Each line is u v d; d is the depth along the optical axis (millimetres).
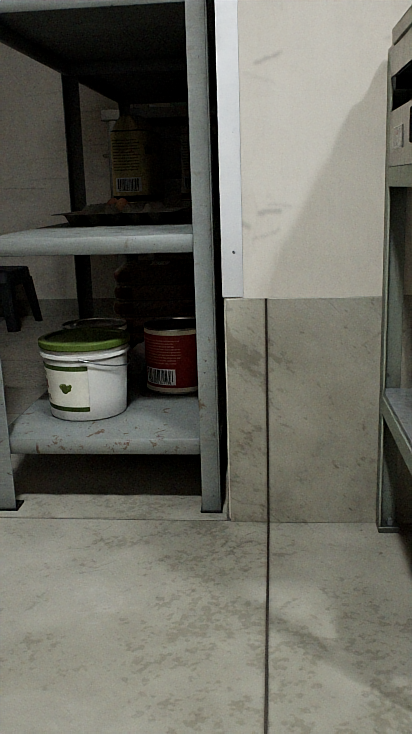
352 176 1194
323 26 1142
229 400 1299
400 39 1028
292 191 1208
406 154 988
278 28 1148
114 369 1486
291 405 1291
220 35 1157
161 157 2558
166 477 1577
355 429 1291
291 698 884
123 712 869
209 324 1307
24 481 1578
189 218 1898
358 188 1198
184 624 1043
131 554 1248
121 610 1082
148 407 1571
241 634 1015
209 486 1384
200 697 891
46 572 1197
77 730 841
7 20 1397
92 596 1122
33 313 3537
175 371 1645
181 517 1383
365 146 1180
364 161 1186
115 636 1019
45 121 3440
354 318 1243
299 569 1182
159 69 1880
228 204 1221
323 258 1231
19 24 1435
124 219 1721
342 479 1317
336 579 1148
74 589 1144
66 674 941
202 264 1282
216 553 1243
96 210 1751
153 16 1410
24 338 3121
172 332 1624
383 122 1169
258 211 1221
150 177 2227
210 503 1393
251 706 872
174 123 2901
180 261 2264
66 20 1417
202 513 1397
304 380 1278
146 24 1477
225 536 1302
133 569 1199
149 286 2118
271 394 1289
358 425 1289
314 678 918
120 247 1292
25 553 1263
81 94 3395
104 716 863
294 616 1053
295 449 1310
